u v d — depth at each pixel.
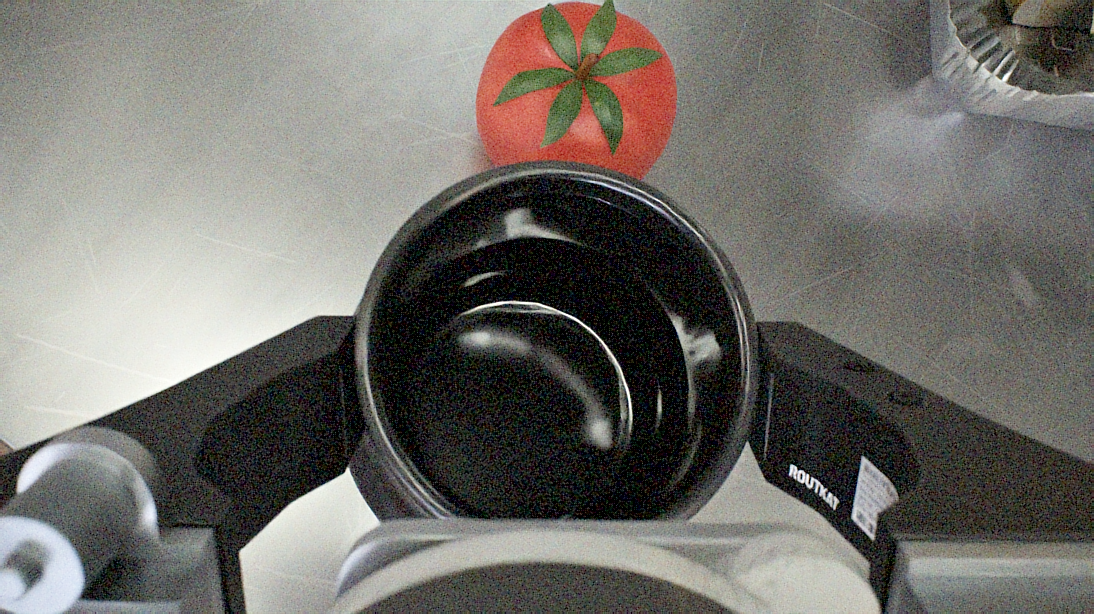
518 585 0.069
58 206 0.252
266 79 0.271
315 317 0.177
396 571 0.076
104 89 0.263
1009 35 0.310
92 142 0.258
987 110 0.295
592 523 0.084
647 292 0.224
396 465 0.155
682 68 0.290
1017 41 0.310
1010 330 0.279
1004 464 0.119
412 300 0.198
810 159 0.287
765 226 0.278
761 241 0.277
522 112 0.235
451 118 0.275
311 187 0.263
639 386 0.246
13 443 0.233
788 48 0.298
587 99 0.234
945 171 0.292
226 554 0.107
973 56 0.259
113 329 0.245
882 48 0.303
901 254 0.282
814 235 0.280
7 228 0.248
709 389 0.184
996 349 0.277
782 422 0.159
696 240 0.175
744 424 0.165
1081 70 0.310
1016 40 0.310
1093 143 0.303
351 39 0.278
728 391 0.171
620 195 0.177
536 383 0.245
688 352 0.200
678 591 0.071
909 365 0.272
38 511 0.087
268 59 0.273
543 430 0.242
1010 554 0.100
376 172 0.267
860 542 0.142
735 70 0.293
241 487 0.141
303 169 0.264
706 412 0.182
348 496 0.240
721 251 0.175
